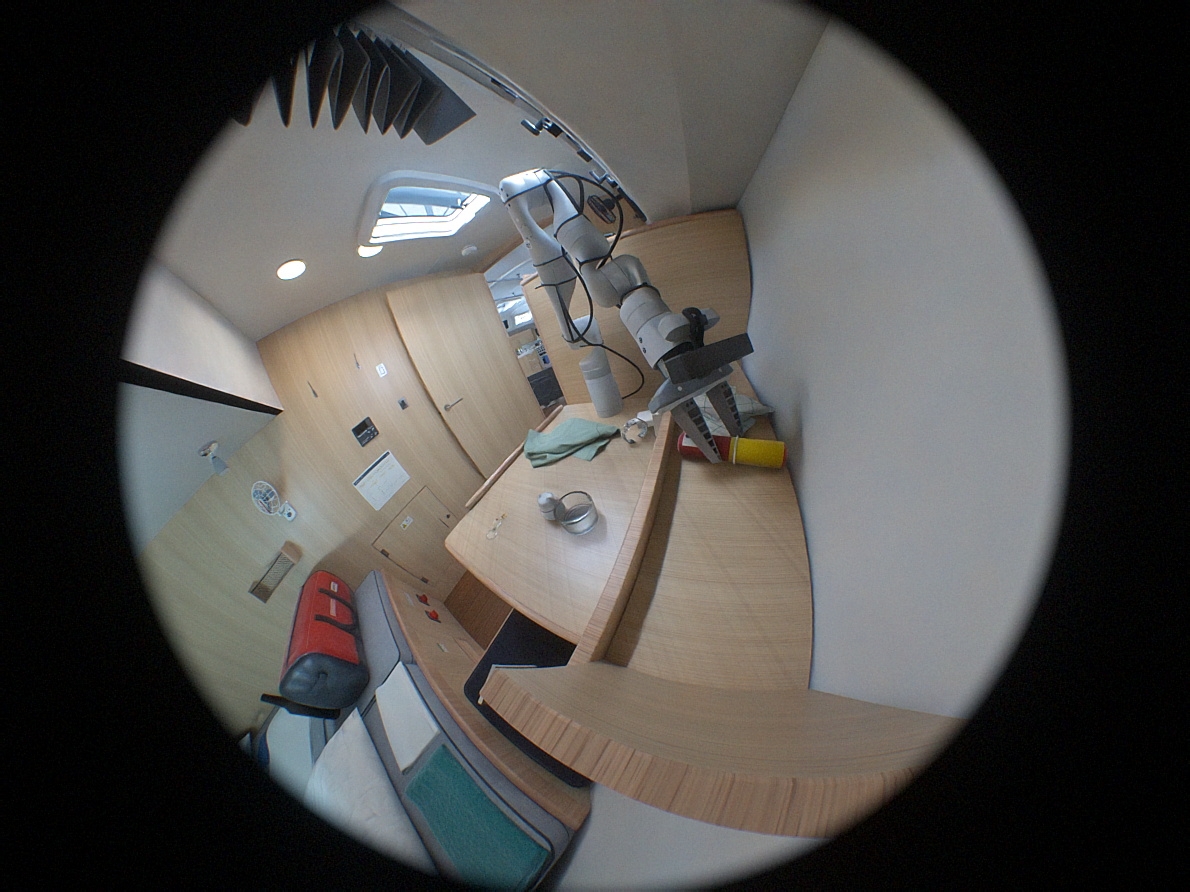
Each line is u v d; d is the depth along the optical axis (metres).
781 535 0.136
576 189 0.580
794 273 0.171
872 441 0.066
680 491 0.236
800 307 0.176
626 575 0.143
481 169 0.282
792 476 0.190
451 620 0.738
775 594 0.096
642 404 0.689
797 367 0.201
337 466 0.532
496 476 0.570
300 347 0.304
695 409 0.235
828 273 0.097
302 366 0.334
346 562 0.449
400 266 0.618
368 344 0.671
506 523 0.416
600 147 0.126
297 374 0.314
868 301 0.055
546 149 0.273
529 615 0.213
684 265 0.425
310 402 0.398
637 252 0.450
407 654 0.250
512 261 1.459
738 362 0.518
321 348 0.418
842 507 0.086
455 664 0.360
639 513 0.193
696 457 0.273
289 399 0.286
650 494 0.209
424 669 0.228
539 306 0.672
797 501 0.165
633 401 0.729
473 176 0.301
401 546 0.787
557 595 0.253
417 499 0.951
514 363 1.587
